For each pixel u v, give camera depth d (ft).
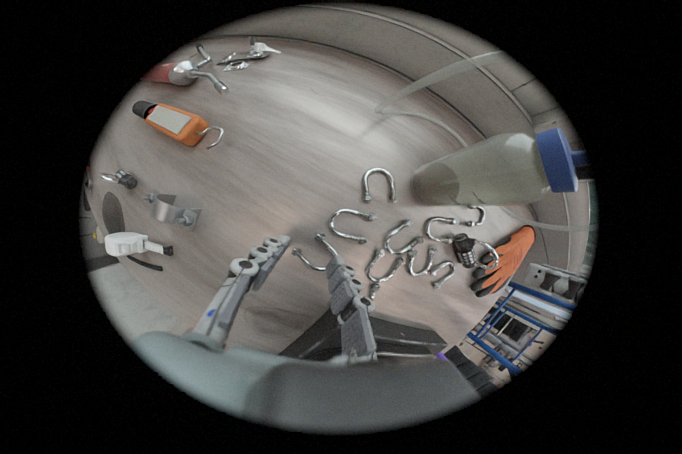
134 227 0.436
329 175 0.555
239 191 0.518
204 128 0.435
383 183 0.582
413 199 0.603
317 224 0.563
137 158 0.405
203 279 0.516
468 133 0.627
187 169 0.475
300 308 0.579
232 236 0.526
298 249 0.533
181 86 0.389
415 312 0.656
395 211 0.596
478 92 0.397
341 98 0.534
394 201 0.562
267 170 0.525
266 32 0.357
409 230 0.610
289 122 0.519
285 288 0.565
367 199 0.539
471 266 0.590
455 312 0.706
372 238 0.592
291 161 0.534
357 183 0.570
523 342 3.184
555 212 0.556
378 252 0.566
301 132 0.529
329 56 0.497
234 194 0.516
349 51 0.501
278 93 0.497
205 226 0.507
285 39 0.446
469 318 0.743
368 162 0.569
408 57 0.407
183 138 0.380
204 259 0.513
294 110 0.516
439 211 0.624
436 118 0.595
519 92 0.259
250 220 0.531
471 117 0.583
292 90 0.503
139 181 0.425
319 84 0.514
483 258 0.653
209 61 0.334
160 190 0.458
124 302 0.978
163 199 0.410
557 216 0.554
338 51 0.514
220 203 0.510
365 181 0.548
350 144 0.555
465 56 0.258
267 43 0.426
